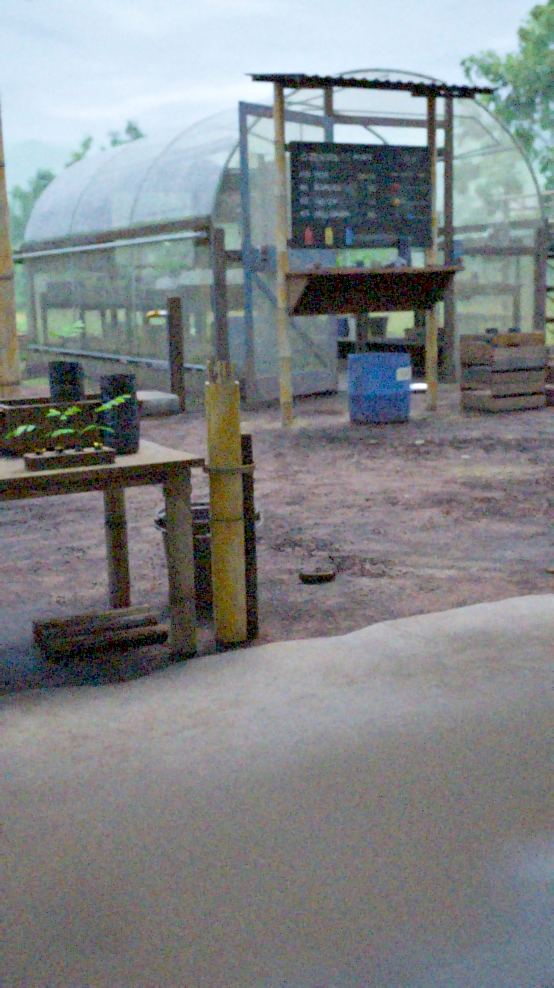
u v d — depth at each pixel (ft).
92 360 34.866
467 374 24.197
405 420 22.489
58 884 0.525
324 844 0.555
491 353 23.420
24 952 0.471
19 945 0.477
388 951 0.465
